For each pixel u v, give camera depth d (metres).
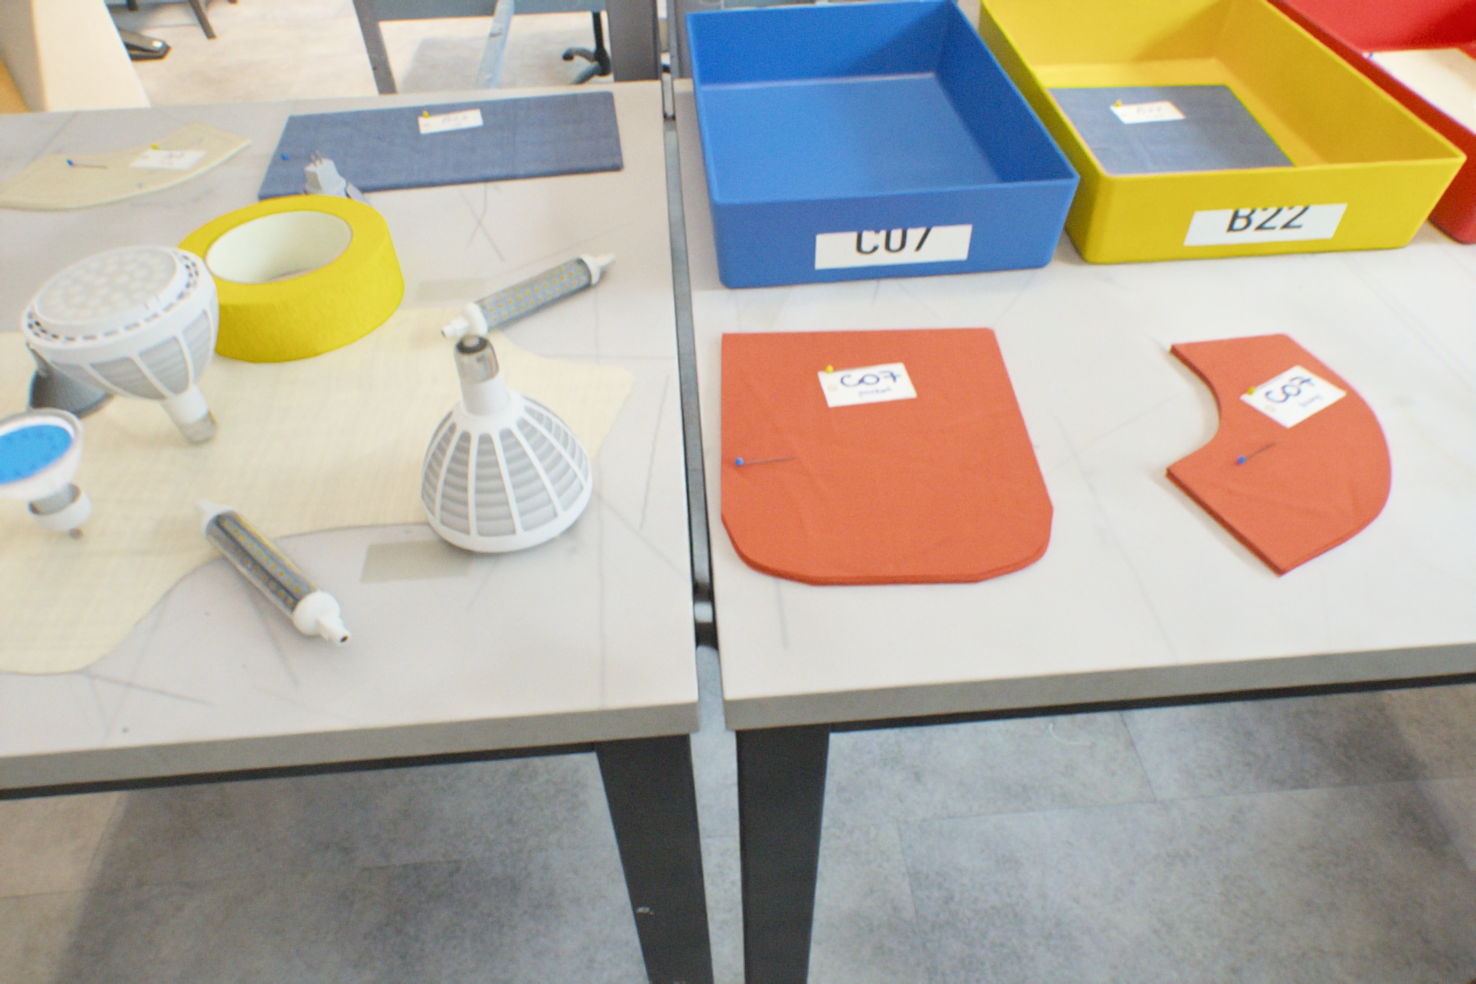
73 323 0.410
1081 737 1.195
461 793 1.159
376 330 0.560
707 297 0.579
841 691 0.384
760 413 0.496
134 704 0.385
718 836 1.115
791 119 0.742
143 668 0.397
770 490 0.456
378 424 0.501
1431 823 1.109
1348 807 1.124
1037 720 1.213
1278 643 0.394
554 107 0.763
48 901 1.079
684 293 1.903
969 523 0.439
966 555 0.425
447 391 0.519
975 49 0.706
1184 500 0.452
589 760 1.187
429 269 0.608
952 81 0.758
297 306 0.521
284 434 0.497
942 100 0.760
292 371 0.534
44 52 2.355
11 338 0.562
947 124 0.730
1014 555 0.425
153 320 0.419
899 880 1.074
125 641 0.407
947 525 0.438
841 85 0.785
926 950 1.021
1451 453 0.471
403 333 0.558
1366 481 0.452
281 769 0.418
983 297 0.573
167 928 1.055
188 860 1.108
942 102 0.758
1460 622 0.400
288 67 2.750
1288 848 1.091
